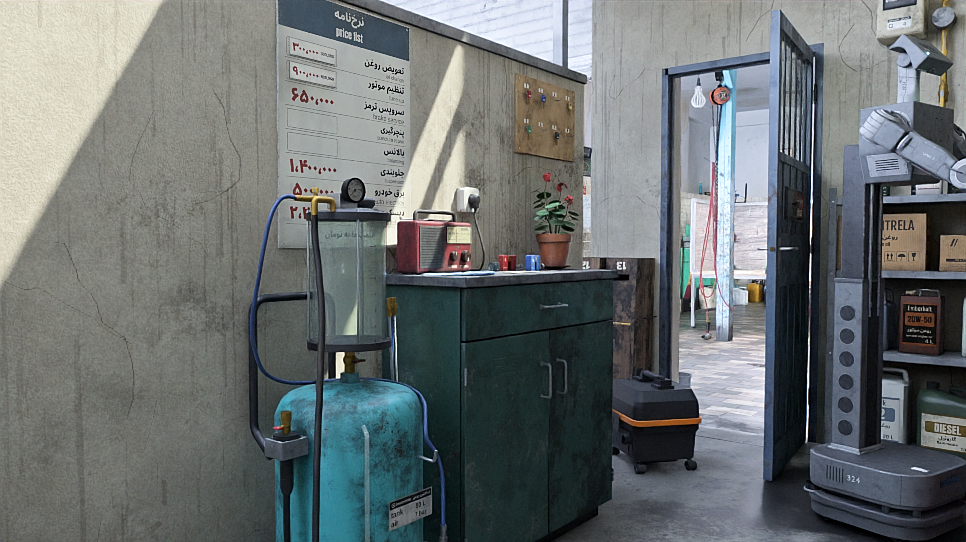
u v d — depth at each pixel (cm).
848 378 277.8
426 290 216.8
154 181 170.9
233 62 186.2
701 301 1247.7
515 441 228.9
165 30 172.0
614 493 308.0
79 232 158.2
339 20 211.9
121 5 163.9
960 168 229.6
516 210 283.6
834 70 377.1
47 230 153.2
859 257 274.7
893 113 250.2
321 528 168.9
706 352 725.3
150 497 172.1
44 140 152.3
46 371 153.8
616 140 455.9
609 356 275.0
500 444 222.8
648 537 261.2
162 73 171.7
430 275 217.7
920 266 330.2
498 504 222.8
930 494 249.6
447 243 232.9
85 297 159.5
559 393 246.0
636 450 334.7
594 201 467.0
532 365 235.2
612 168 458.3
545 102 294.8
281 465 165.4
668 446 335.8
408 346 222.1
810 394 388.0
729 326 811.3
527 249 290.0
